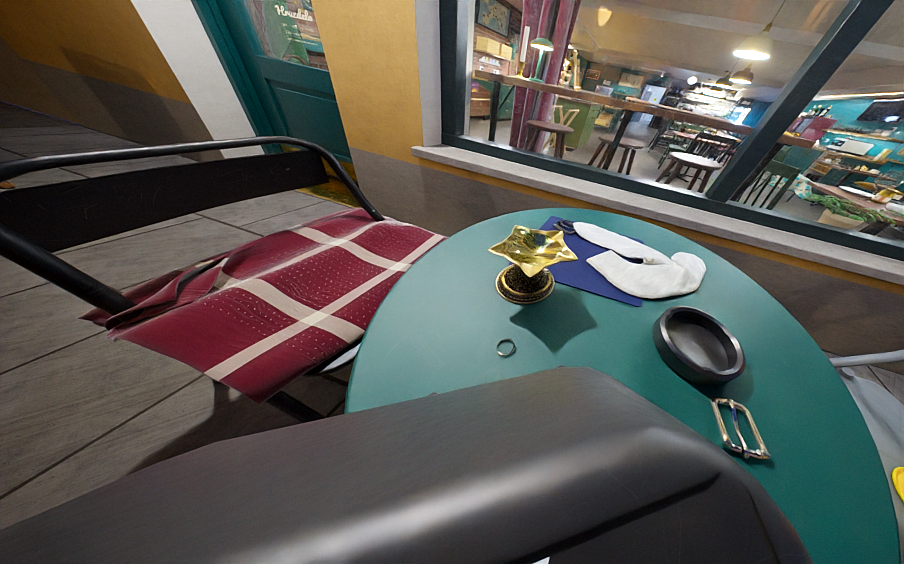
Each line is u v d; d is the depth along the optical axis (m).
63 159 0.331
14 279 0.750
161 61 1.168
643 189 1.024
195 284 0.413
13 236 0.302
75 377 0.588
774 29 3.141
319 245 0.573
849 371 0.566
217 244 1.006
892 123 3.922
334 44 0.911
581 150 3.924
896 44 2.916
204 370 0.328
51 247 0.344
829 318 1.020
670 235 0.580
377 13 0.816
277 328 0.405
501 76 1.116
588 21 4.631
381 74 0.929
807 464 0.223
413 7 0.780
